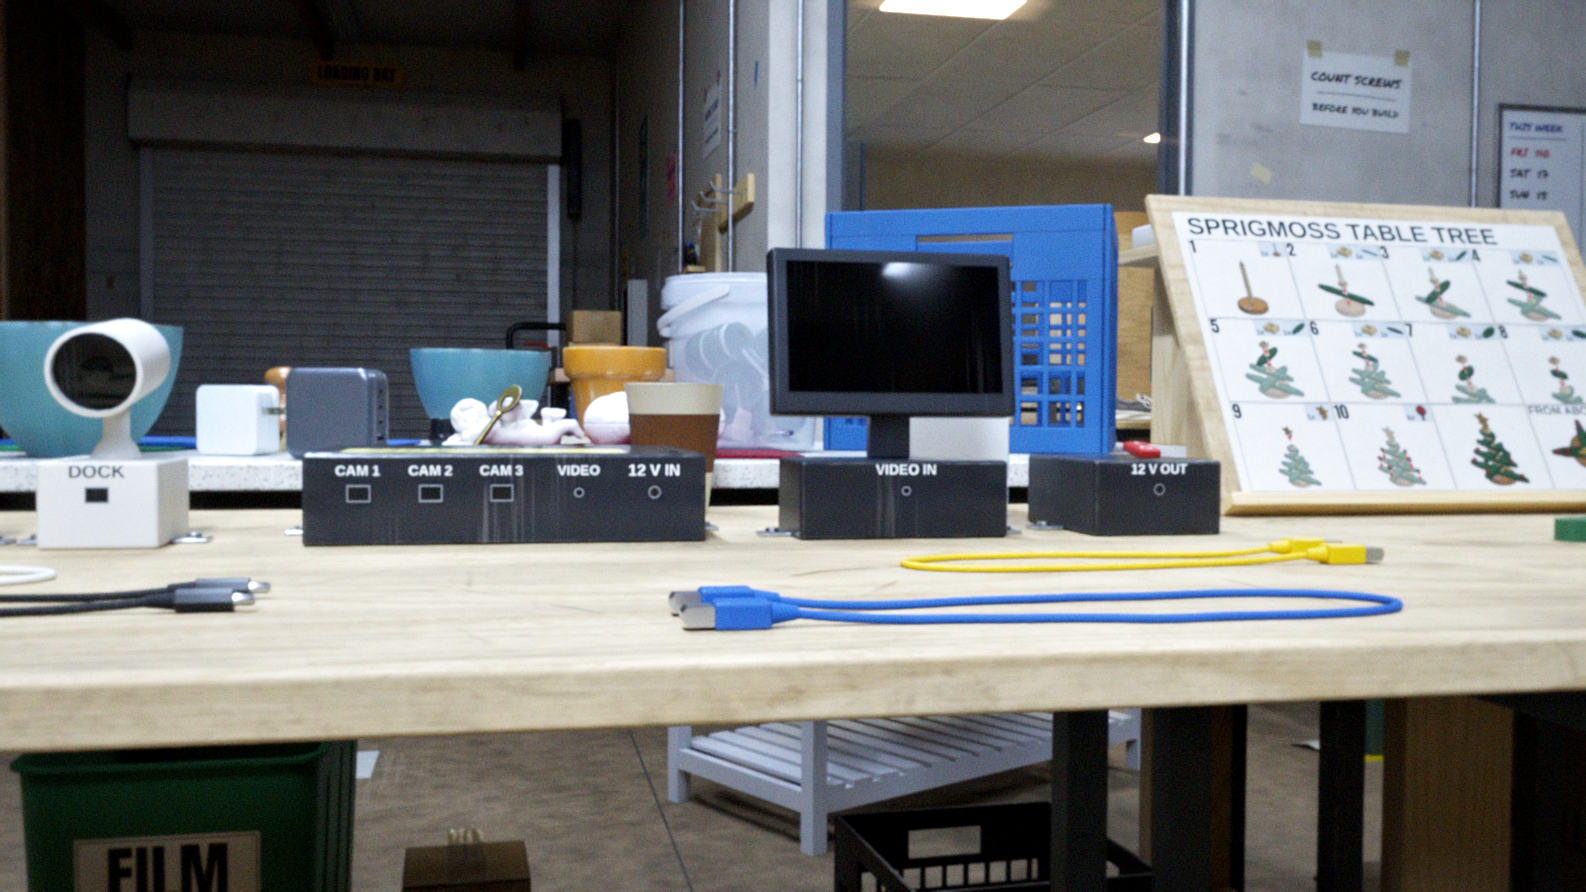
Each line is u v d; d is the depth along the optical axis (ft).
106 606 1.949
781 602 2.007
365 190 29.339
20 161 24.612
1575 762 6.125
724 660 1.639
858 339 3.205
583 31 28.441
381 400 4.142
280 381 4.791
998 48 21.961
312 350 29.264
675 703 1.623
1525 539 3.256
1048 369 5.123
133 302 28.692
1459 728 4.842
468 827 9.105
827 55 12.371
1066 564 2.548
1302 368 4.132
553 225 30.084
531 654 1.664
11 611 1.916
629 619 1.941
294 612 1.984
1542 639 1.861
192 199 28.649
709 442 3.823
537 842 8.804
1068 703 1.723
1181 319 4.133
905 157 31.600
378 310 29.470
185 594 1.960
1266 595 2.214
